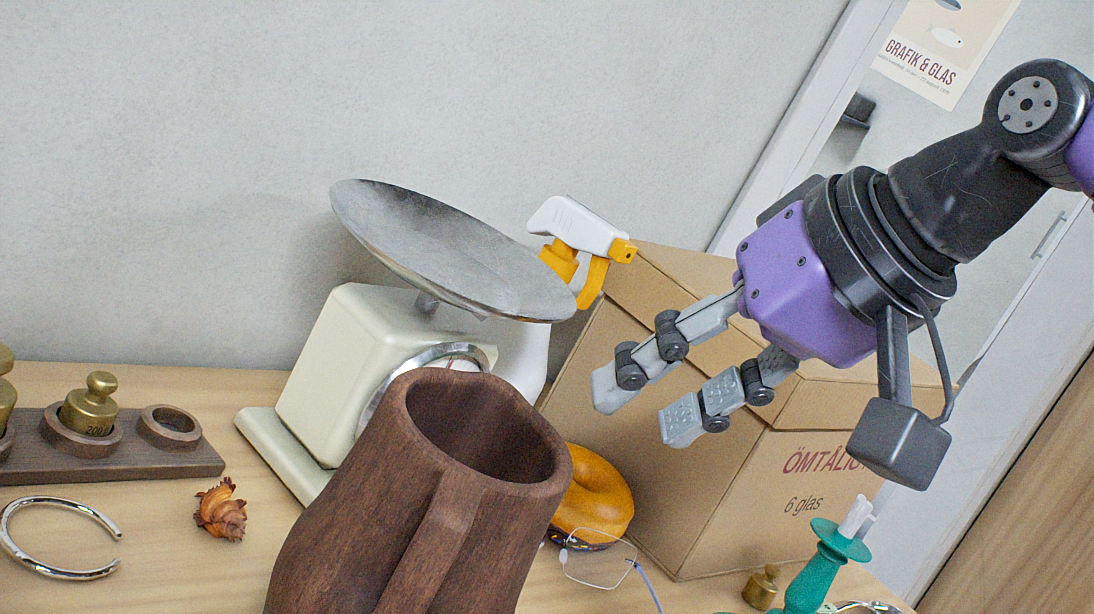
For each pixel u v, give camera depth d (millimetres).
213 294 945
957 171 468
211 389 940
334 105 923
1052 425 2534
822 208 497
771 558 1129
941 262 490
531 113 1067
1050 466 2530
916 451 448
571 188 1157
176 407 844
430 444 622
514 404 709
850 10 1285
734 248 1382
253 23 841
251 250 946
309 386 874
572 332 1285
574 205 1007
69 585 679
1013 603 2553
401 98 962
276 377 1008
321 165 945
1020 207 490
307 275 997
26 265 828
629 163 1195
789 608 941
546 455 686
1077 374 2514
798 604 936
